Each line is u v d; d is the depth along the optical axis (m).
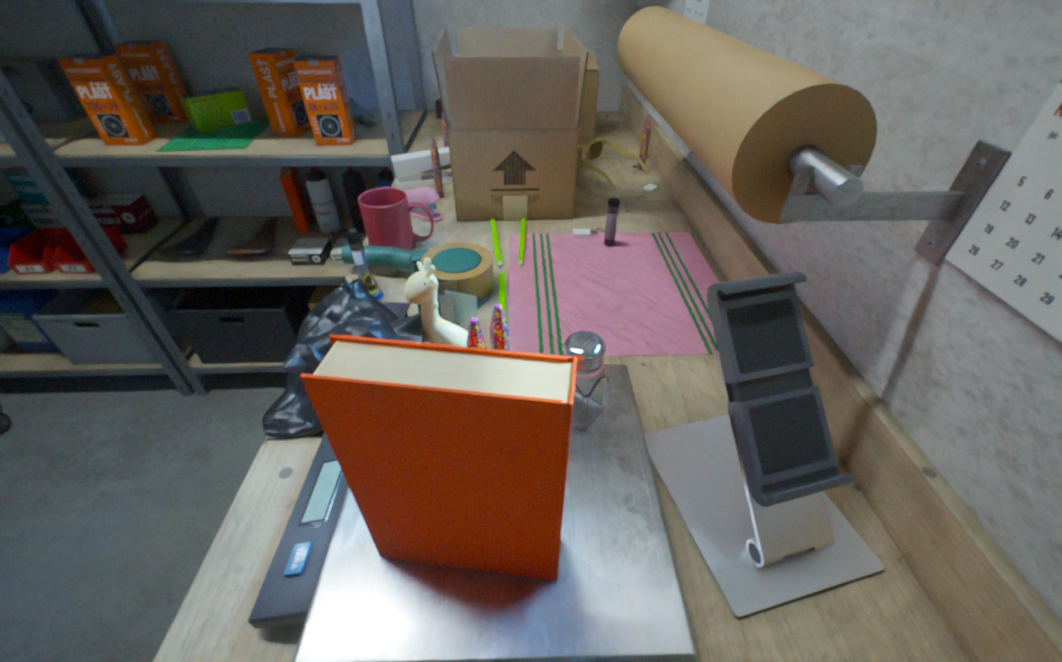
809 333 0.569
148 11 1.373
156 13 1.377
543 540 0.325
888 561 0.431
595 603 0.352
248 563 0.421
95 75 1.151
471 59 0.752
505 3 1.398
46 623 1.175
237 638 0.376
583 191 1.068
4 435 1.614
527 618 0.343
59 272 1.464
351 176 1.560
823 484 0.387
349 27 1.419
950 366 0.403
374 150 1.257
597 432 0.475
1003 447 0.359
